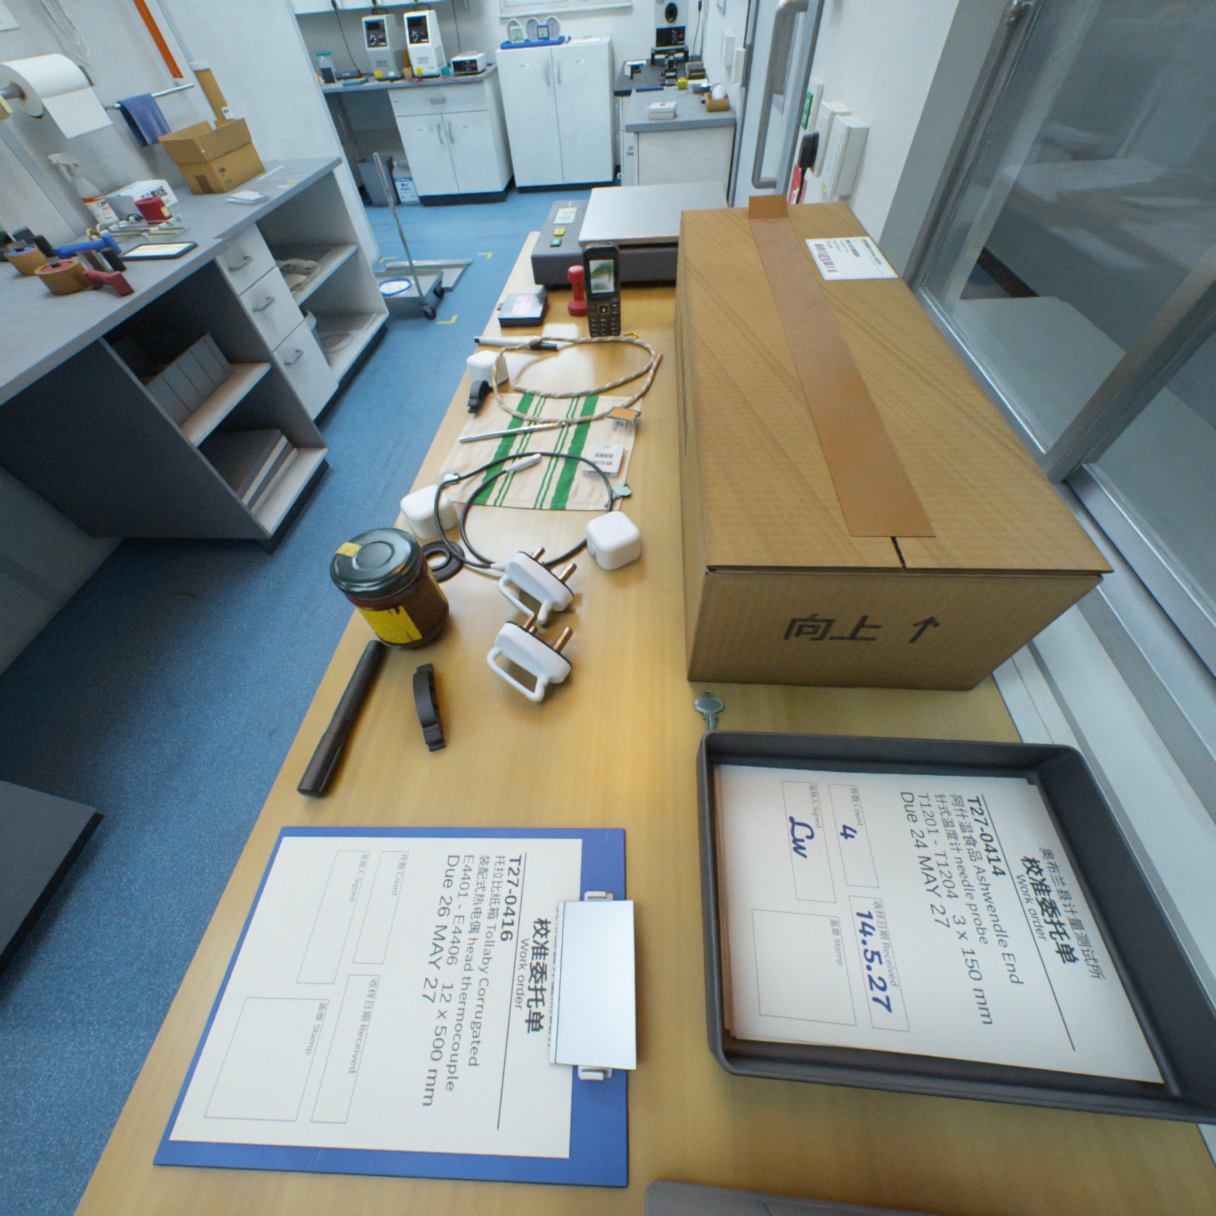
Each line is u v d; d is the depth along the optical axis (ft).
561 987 0.920
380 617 1.266
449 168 14.129
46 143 5.609
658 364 2.316
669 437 1.965
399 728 1.275
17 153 5.351
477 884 1.036
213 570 6.086
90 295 4.244
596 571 1.560
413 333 9.767
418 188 14.552
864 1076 0.760
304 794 1.151
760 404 1.234
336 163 7.691
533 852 1.067
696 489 1.144
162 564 6.205
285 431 6.759
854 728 1.203
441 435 2.069
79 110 5.507
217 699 4.971
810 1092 0.829
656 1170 0.787
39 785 4.531
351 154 15.290
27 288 4.447
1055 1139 0.781
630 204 2.982
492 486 1.839
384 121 14.985
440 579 1.567
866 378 1.275
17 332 3.848
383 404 8.212
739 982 0.903
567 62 12.875
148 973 3.606
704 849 0.964
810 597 0.979
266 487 6.309
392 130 15.263
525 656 1.261
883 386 1.248
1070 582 0.894
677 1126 0.815
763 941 0.938
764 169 4.734
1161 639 1.208
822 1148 0.790
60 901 3.932
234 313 5.515
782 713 1.238
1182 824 1.037
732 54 6.895
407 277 10.510
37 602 5.623
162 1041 0.921
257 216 6.188
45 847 3.714
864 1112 0.812
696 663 1.222
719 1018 0.781
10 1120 3.171
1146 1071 0.804
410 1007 0.920
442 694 1.327
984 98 1.842
